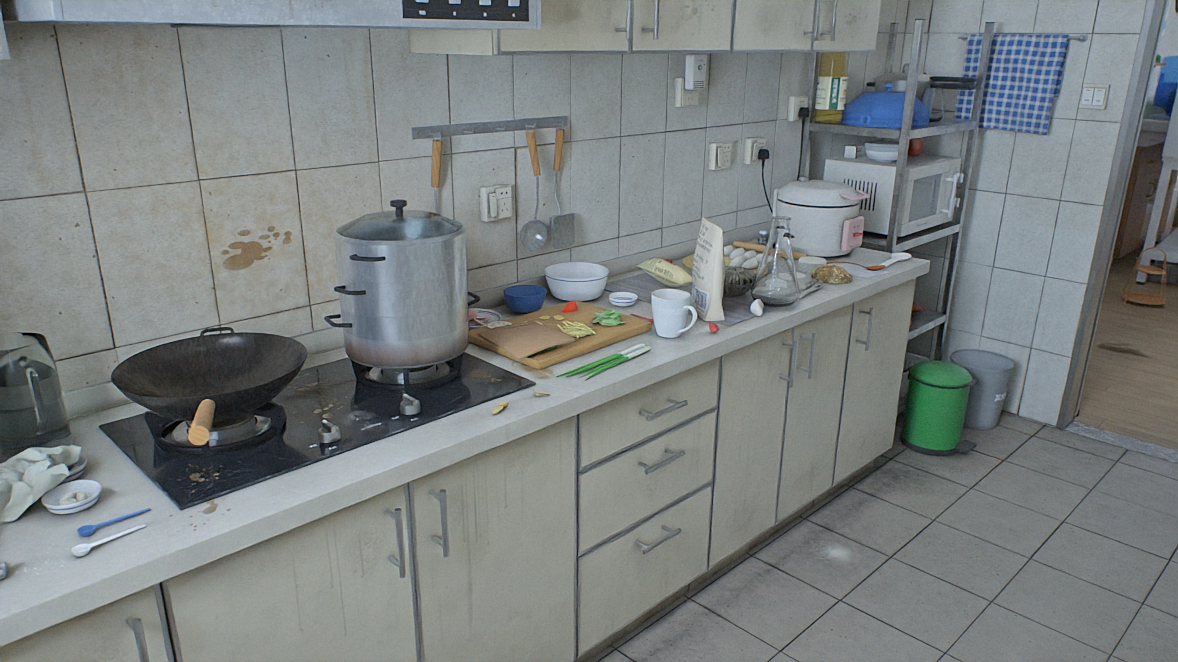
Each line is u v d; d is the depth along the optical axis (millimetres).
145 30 1533
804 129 3104
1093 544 2638
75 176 1511
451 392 1699
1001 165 3357
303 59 1751
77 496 1289
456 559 1629
